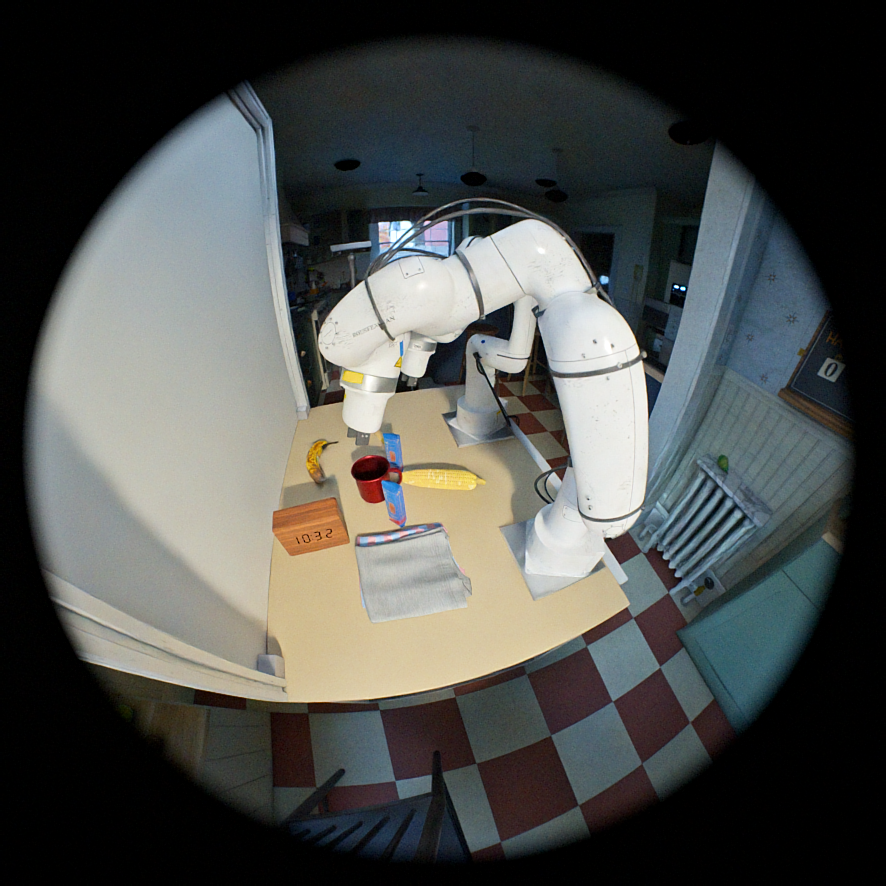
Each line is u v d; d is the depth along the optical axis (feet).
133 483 0.560
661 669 2.342
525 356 2.062
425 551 1.692
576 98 2.582
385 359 1.071
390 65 2.096
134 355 0.574
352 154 5.812
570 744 1.858
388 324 0.812
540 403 8.297
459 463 2.430
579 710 2.205
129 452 0.556
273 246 1.903
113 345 0.468
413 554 1.665
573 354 0.586
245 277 1.532
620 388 0.572
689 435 3.169
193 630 0.647
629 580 3.680
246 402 1.665
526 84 2.477
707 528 2.691
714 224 1.403
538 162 6.394
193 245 0.820
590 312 0.542
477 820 1.263
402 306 0.769
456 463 2.430
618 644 2.852
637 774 1.349
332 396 8.797
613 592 1.403
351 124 3.928
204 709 1.167
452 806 1.170
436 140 5.336
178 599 0.637
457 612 1.417
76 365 0.340
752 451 2.210
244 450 1.568
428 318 0.823
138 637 0.345
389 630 1.322
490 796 1.475
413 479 2.146
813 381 1.280
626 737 1.746
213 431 1.190
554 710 2.277
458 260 0.784
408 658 1.192
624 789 1.259
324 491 2.164
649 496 3.765
